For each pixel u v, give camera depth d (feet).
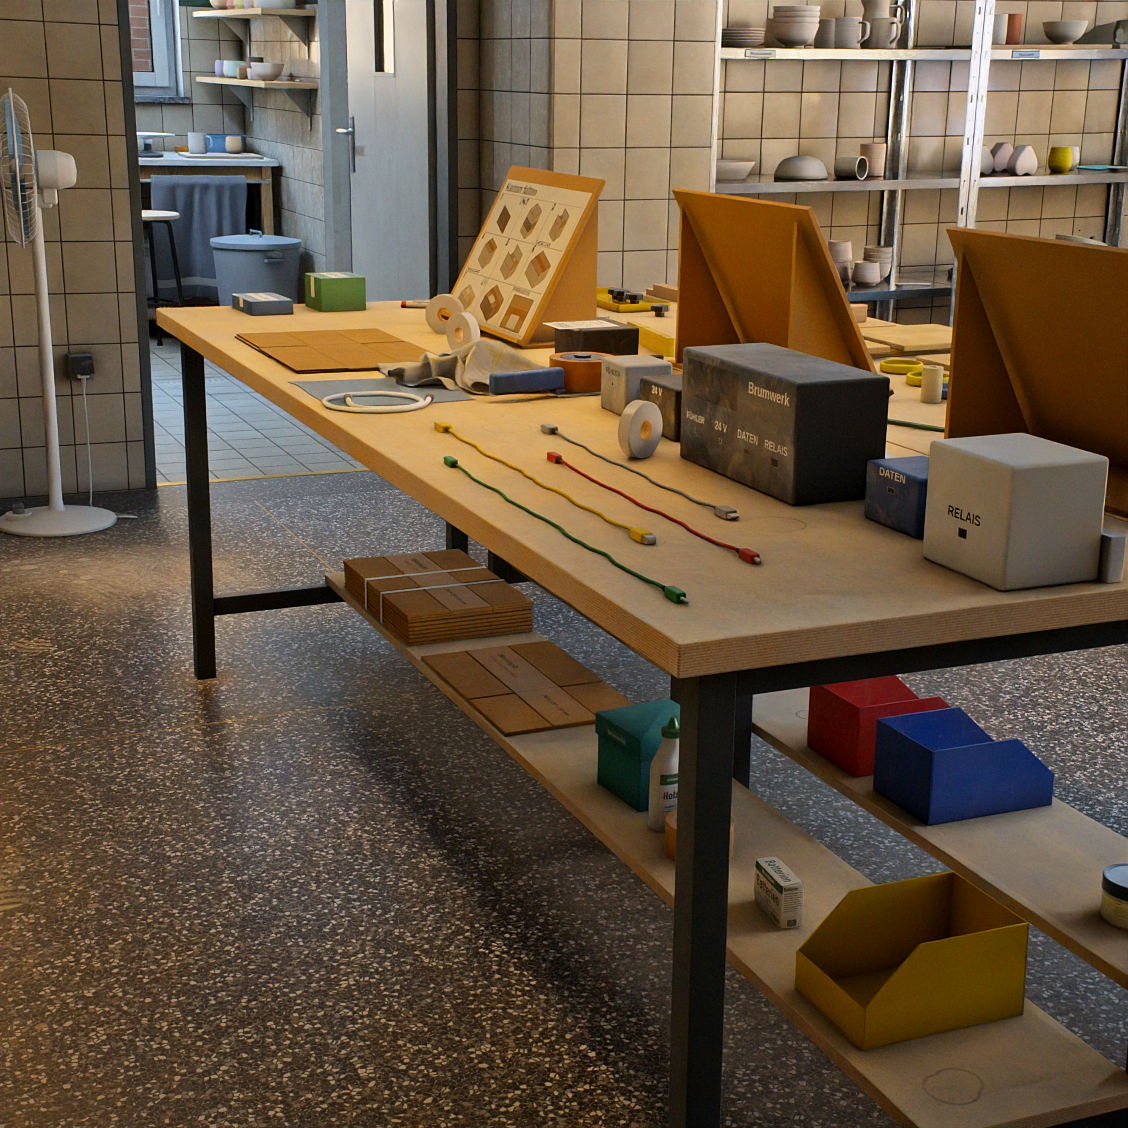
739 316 10.243
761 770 11.264
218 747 11.513
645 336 10.962
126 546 16.230
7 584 15.009
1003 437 6.211
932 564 6.198
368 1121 7.511
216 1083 7.781
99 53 17.203
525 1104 7.639
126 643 13.540
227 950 8.911
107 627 13.915
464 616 11.581
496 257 11.656
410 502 18.047
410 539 16.632
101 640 13.603
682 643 5.305
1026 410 8.033
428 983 8.607
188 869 9.787
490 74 18.492
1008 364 7.943
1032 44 21.437
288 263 26.683
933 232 21.511
